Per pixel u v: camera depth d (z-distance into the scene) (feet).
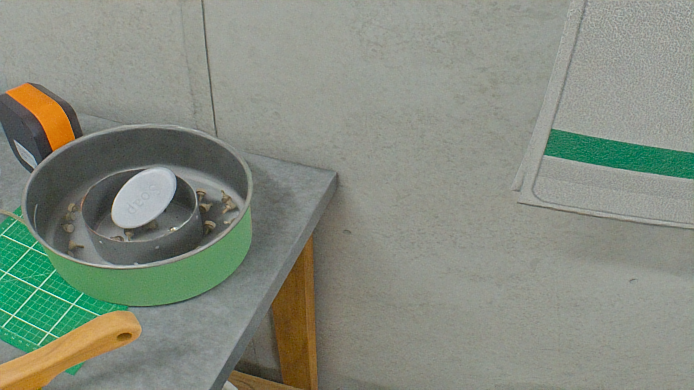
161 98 2.770
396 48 2.301
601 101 1.750
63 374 1.665
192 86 2.662
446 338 3.269
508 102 2.303
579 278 2.733
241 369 4.221
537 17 2.086
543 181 1.972
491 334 3.149
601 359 3.078
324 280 3.218
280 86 2.543
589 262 2.658
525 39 2.144
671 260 2.532
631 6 1.569
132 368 1.733
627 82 1.692
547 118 1.841
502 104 2.315
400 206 2.747
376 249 2.958
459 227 2.730
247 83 2.581
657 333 2.844
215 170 2.514
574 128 1.828
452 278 2.944
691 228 1.917
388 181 2.680
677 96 1.671
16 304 1.883
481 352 3.278
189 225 2.142
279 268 2.203
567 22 1.705
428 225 2.771
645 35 1.601
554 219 2.564
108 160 2.486
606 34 1.634
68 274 1.918
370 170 2.671
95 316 1.897
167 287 1.923
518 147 2.404
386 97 2.435
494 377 3.419
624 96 1.719
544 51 2.149
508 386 3.453
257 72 2.535
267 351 3.907
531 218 2.593
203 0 2.408
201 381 1.724
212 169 2.522
